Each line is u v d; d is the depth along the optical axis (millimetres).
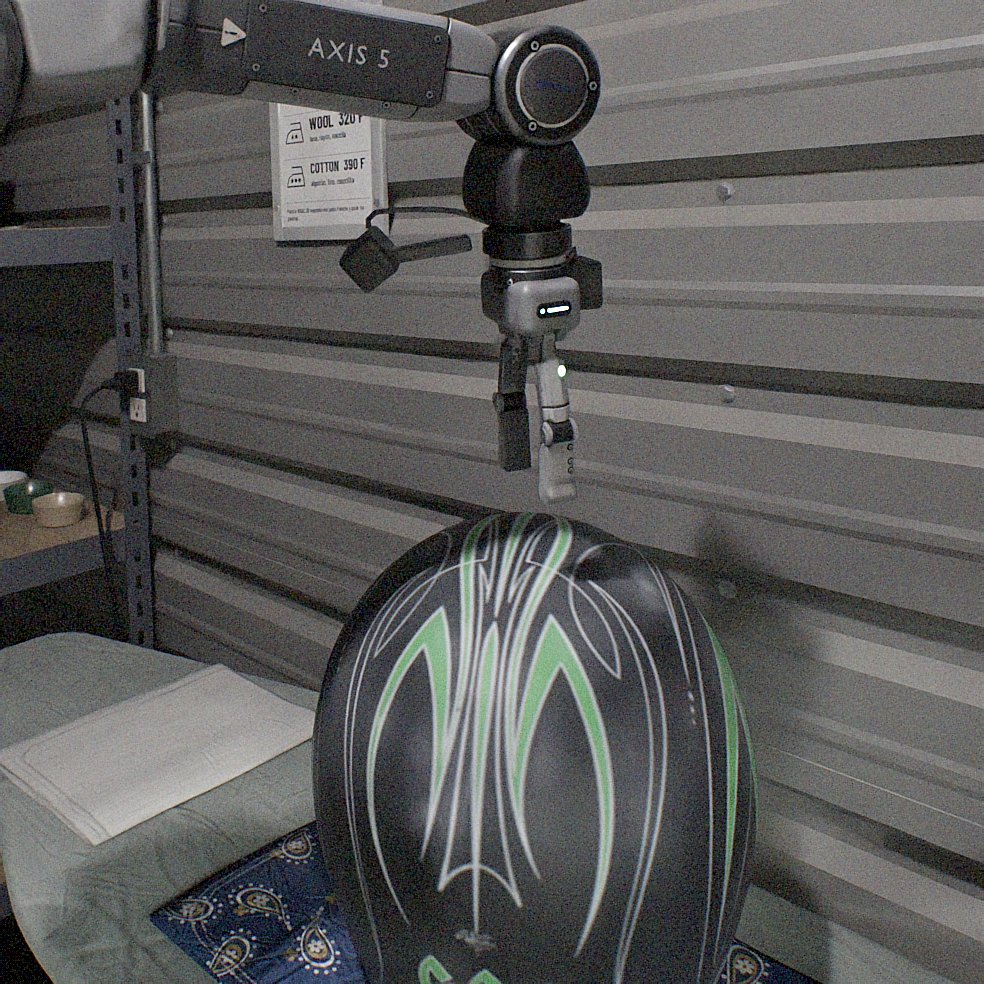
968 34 581
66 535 1247
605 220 782
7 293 1631
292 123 1043
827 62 640
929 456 614
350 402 1011
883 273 624
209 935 610
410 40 437
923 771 624
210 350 1220
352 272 497
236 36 413
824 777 672
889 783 642
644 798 447
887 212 628
